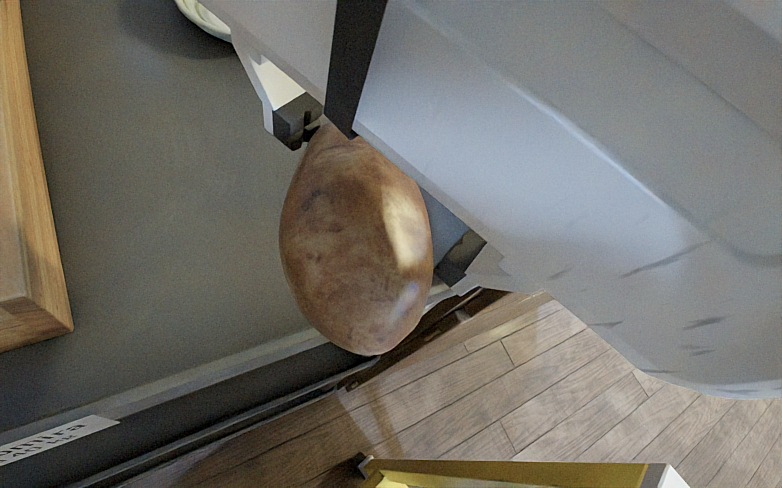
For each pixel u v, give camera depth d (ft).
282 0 0.265
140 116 0.807
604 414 3.866
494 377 3.662
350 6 0.202
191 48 0.961
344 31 0.221
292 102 0.445
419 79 0.235
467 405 3.426
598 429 3.752
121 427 1.309
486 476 1.299
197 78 0.916
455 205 0.293
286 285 0.724
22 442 0.449
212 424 1.397
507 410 3.531
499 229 0.277
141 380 0.570
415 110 0.254
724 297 0.200
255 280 0.709
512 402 3.590
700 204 0.185
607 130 0.190
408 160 0.292
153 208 0.713
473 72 0.208
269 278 0.720
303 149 0.913
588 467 0.966
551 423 3.613
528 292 0.345
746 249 0.185
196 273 0.679
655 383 4.310
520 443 3.409
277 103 0.431
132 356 0.582
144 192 0.723
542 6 0.172
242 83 0.957
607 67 0.172
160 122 0.816
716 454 4.085
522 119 0.208
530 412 3.599
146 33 0.935
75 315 0.584
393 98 0.259
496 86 0.205
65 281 0.603
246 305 0.679
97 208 0.678
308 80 0.305
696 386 0.250
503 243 0.285
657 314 0.236
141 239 0.676
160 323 0.618
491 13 0.189
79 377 0.547
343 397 3.107
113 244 0.656
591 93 0.184
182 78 0.900
